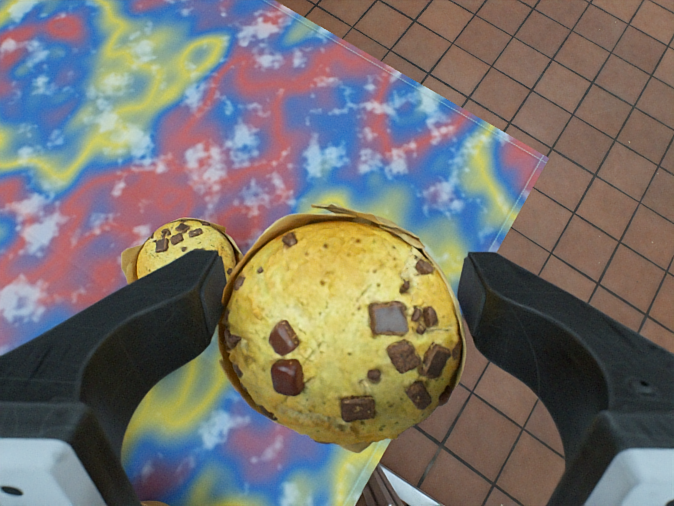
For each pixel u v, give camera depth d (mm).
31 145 359
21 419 56
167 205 349
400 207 359
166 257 274
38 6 402
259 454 299
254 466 296
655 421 56
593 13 1472
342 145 374
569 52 1416
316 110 383
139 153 362
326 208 114
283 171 363
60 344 83
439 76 1362
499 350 105
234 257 291
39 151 358
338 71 396
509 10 1457
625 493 51
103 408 83
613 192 1270
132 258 285
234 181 359
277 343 104
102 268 332
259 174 362
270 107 381
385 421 111
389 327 100
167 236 280
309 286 104
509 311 98
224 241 288
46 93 375
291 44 403
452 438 1048
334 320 103
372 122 382
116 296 99
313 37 406
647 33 1458
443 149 377
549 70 1391
